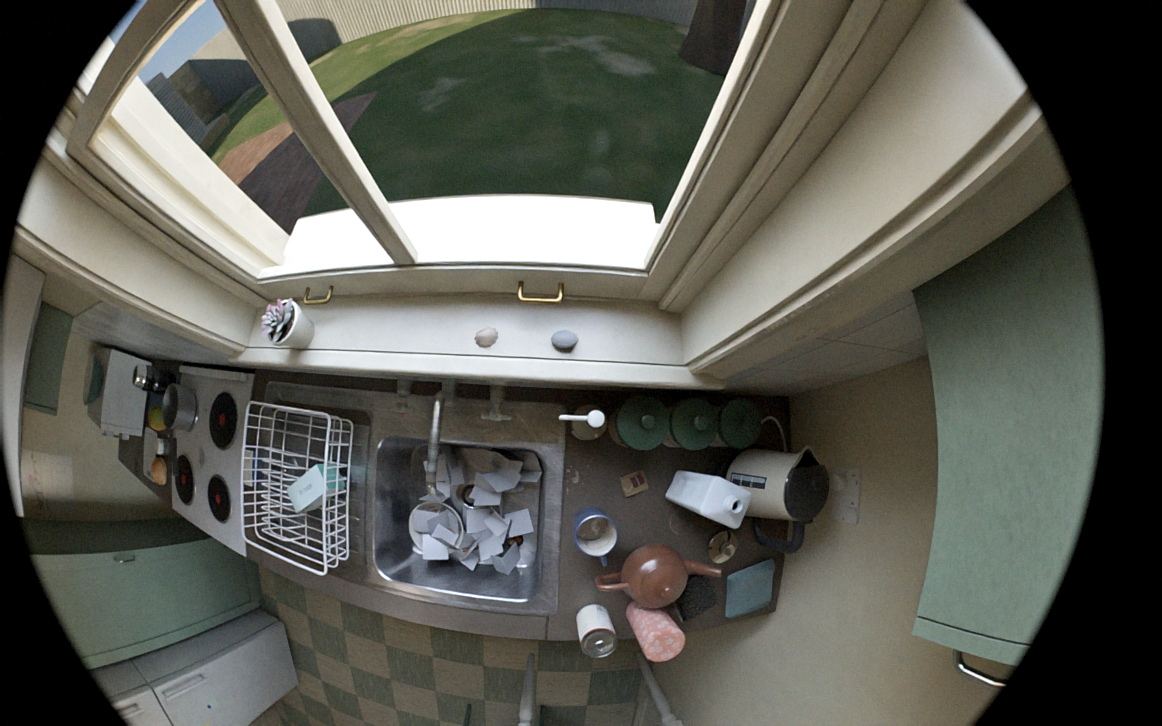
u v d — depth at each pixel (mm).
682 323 480
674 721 673
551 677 1213
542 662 1240
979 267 77
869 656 218
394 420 659
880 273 145
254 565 1256
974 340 91
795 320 239
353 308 492
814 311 223
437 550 683
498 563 689
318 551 558
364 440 653
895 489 317
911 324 206
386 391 677
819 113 123
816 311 222
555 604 564
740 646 618
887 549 295
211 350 489
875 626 244
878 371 395
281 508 583
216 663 517
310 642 1180
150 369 543
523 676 1213
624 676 1207
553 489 628
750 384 554
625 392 679
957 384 108
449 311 489
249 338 481
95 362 359
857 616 297
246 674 665
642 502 623
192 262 290
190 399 622
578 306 491
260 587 1243
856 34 53
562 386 655
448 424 659
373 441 647
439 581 609
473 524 740
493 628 550
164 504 850
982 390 83
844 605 342
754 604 531
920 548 224
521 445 650
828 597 394
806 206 187
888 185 101
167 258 248
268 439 641
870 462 392
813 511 404
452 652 1244
